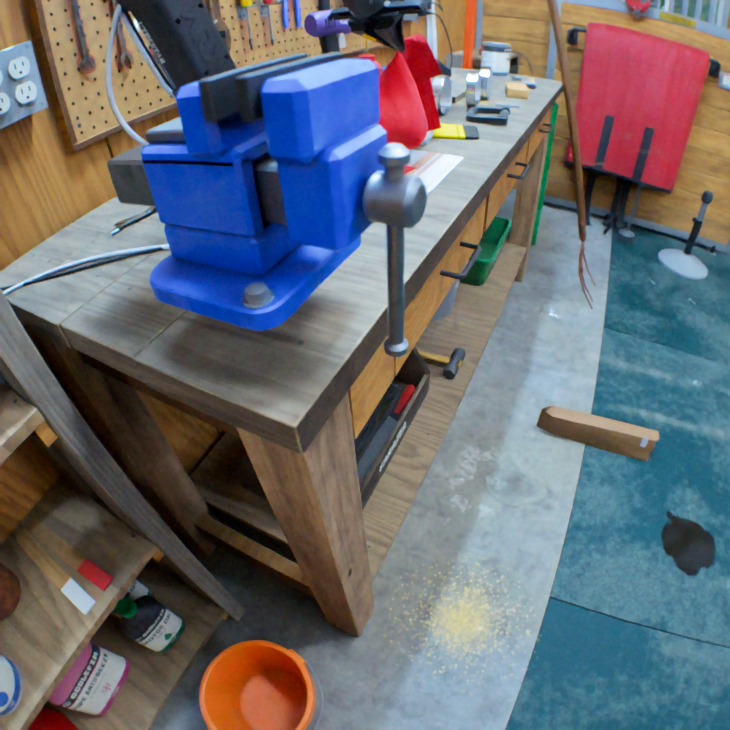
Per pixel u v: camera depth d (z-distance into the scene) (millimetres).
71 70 508
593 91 1882
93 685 689
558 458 1337
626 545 1113
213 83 216
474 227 795
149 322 417
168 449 895
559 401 1501
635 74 1730
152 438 842
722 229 2159
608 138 2007
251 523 1019
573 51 1936
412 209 262
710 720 734
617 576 1053
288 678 914
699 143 1928
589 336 1739
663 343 1699
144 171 323
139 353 384
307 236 281
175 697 871
